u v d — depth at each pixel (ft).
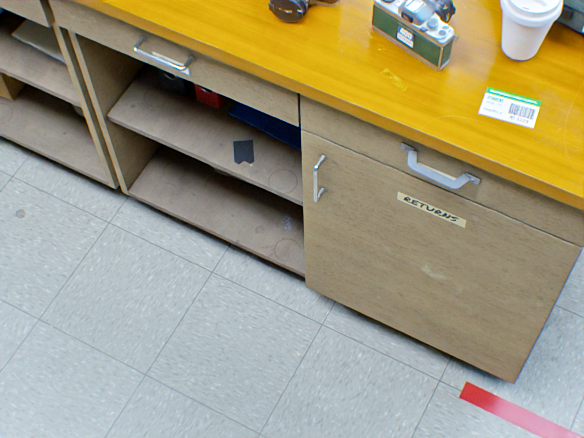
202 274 7.817
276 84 5.314
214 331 7.566
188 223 8.057
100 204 8.171
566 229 5.069
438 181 5.086
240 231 7.562
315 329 7.554
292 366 7.406
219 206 7.680
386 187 5.618
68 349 7.521
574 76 5.022
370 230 6.134
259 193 7.731
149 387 7.350
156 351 7.495
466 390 7.274
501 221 5.312
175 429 7.182
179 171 7.854
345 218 6.169
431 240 5.857
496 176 4.996
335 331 7.541
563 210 4.947
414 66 5.081
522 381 7.301
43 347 7.535
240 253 7.904
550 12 4.725
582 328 7.503
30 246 7.985
